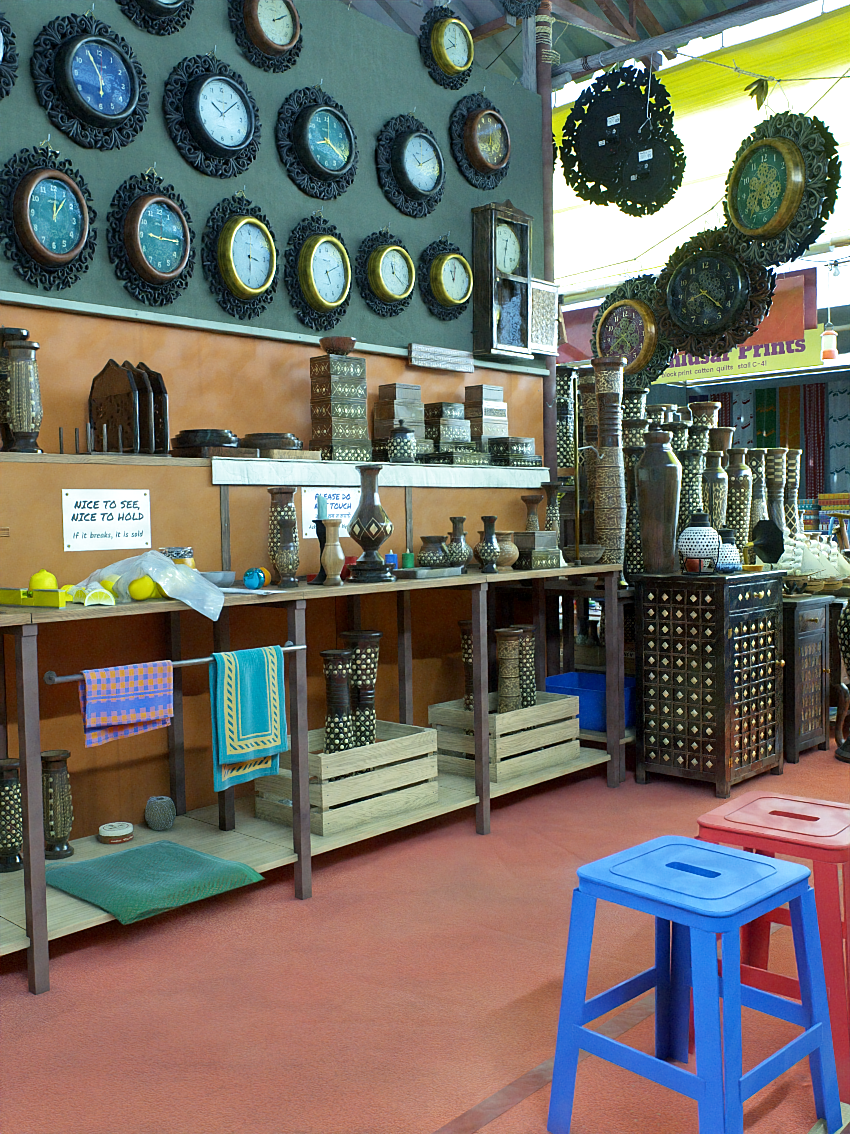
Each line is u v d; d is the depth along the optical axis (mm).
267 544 3024
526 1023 2048
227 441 2968
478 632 3242
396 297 3693
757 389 12863
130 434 2761
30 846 2195
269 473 3012
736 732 3685
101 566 2644
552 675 4543
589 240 7301
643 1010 2089
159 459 2758
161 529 2769
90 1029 2056
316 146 3437
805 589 4466
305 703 2733
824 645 4281
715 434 4833
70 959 2389
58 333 2880
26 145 2788
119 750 3037
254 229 3261
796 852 1807
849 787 3735
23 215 2710
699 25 4029
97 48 2861
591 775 3984
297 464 3091
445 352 3933
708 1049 1482
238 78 3240
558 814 3475
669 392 13377
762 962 2166
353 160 3595
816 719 4253
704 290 4668
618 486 3889
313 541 3149
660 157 4131
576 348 9041
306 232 3446
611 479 3885
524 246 4194
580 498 4525
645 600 3808
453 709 3543
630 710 4078
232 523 2934
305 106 3432
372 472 3003
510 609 4199
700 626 3656
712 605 3628
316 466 3139
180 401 3167
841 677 4341
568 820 3404
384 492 3361
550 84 4449
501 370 4249
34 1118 1749
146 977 2288
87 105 2825
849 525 9142
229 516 2921
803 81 4944
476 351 4077
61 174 2771
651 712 3812
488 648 4166
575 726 3741
